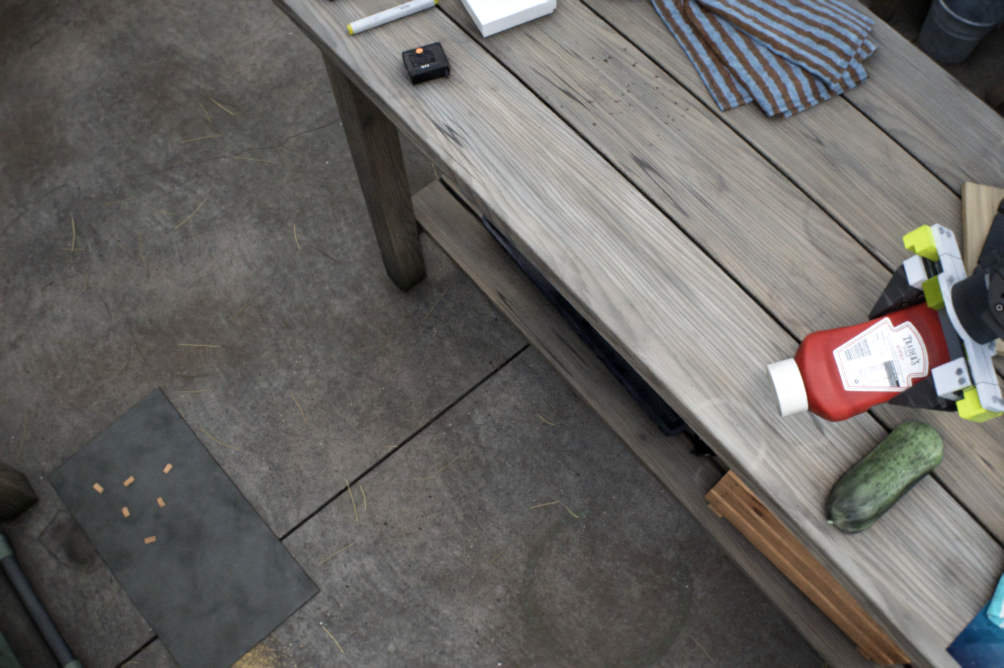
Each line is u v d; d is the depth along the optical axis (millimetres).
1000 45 2114
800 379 736
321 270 1883
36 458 1729
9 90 2093
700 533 1663
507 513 1683
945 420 872
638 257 945
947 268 671
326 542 1664
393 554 1655
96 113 2056
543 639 1592
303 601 1618
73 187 1976
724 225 959
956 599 803
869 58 1048
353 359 1805
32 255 1909
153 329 1836
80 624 1604
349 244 1906
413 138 1030
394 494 1699
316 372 1795
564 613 1610
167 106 2057
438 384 1782
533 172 987
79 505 1688
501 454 1727
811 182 980
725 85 1026
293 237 1915
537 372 1791
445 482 1707
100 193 1968
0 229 1937
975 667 778
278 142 2010
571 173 986
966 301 638
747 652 1578
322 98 2057
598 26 1067
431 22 1072
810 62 1003
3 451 1735
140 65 2108
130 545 1658
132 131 2033
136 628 1602
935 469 852
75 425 1756
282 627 1604
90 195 1967
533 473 1712
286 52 2113
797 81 1007
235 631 1597
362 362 1803
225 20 2159
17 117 2059
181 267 1891
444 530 1672
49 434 1749
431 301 1853
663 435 1511
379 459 1726
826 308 920
